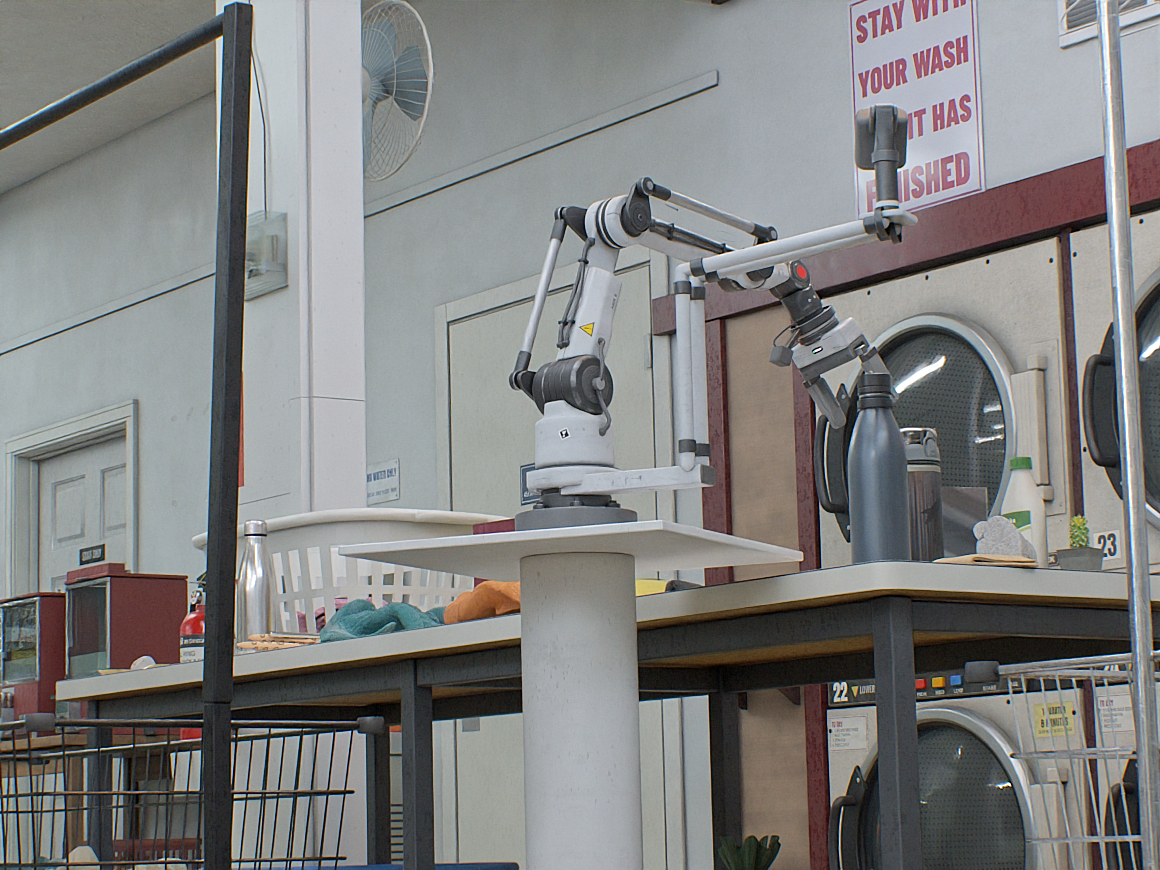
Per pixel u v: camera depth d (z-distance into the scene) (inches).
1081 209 239.41
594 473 142.09
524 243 310.99
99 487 400.96
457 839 313.40
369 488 334.03
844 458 260.82
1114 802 227.43
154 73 364.64
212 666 163.66
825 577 141.96
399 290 331.77
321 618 209.99
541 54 310.79
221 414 164.85
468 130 321.88
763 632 149.22
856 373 260.15
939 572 140.30
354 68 248.00
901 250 257.70
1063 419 240.75
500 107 316.78
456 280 321.80
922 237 255.50
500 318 313.16
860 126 139.99
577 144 303.96
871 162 140.84
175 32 346.94
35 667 346.13
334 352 242.82
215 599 163.91
